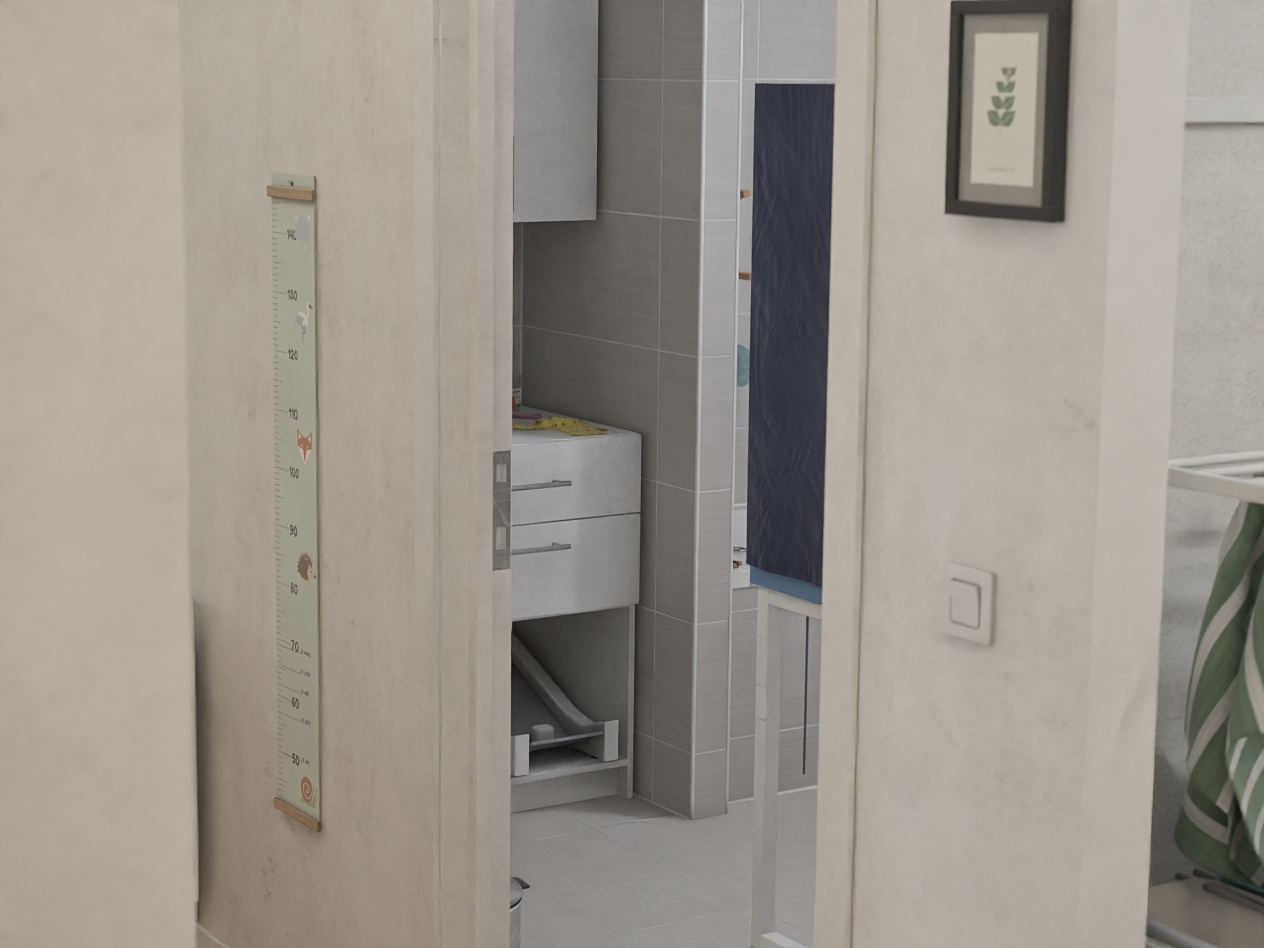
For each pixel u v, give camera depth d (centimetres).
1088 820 263.2
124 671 151.7
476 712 382.1
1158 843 306.0
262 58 416.9
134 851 153.8
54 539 148.1
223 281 437.5
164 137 148.2
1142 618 263.3
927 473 279.8
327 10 395.4
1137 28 250.9
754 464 413.2
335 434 405.0
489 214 370.7
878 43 281.1
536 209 562.4
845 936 298.0
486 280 372.1
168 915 155.7
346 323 398.5
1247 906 296.8
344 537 405.2
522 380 609.1
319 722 418.0
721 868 528.2
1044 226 260.6
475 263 371.3
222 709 452.9
